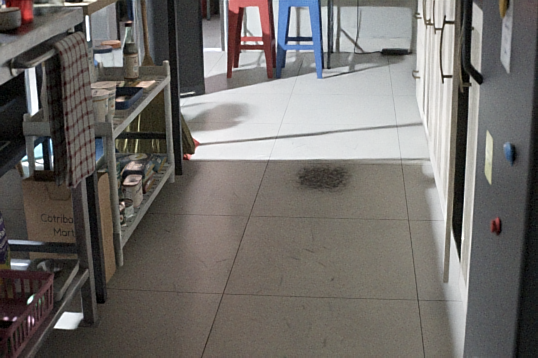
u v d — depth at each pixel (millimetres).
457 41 2049
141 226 2959
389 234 2851
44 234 2518
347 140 3876
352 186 3299
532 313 1199
